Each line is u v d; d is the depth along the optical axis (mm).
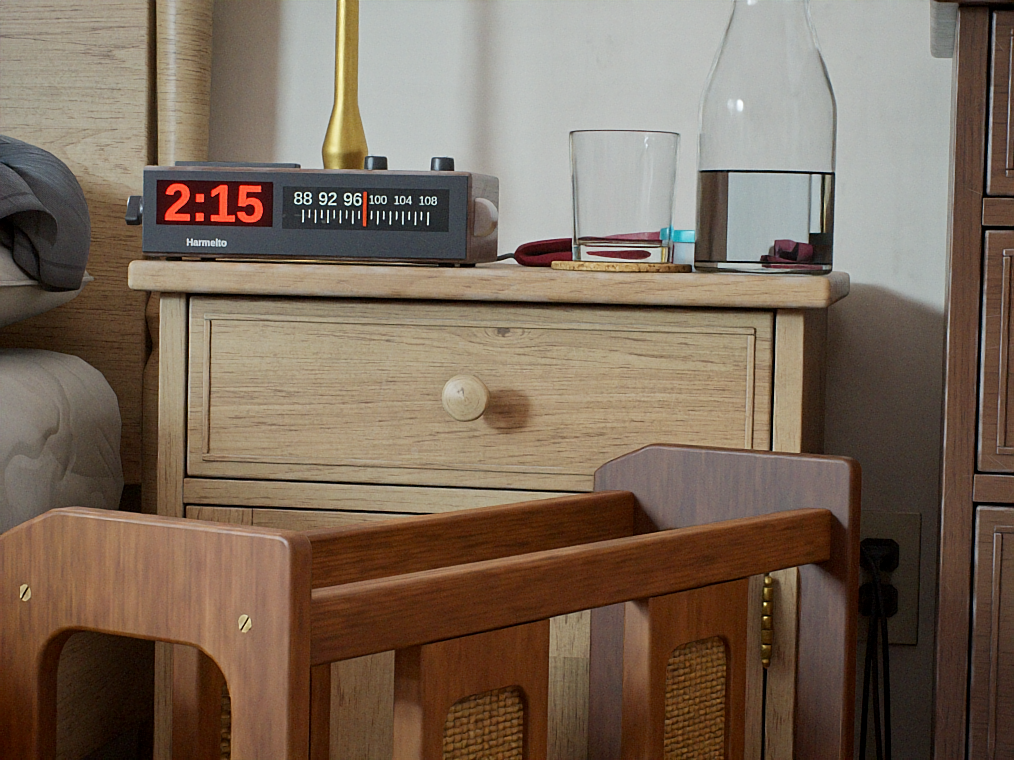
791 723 1704
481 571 1270
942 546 1601
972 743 1604
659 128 2100
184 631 1159
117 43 2106
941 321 2068
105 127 2112
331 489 1752
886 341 2076
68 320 2127
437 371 1734
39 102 2121
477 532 1527
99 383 2007
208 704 1327
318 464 1751
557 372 1719
